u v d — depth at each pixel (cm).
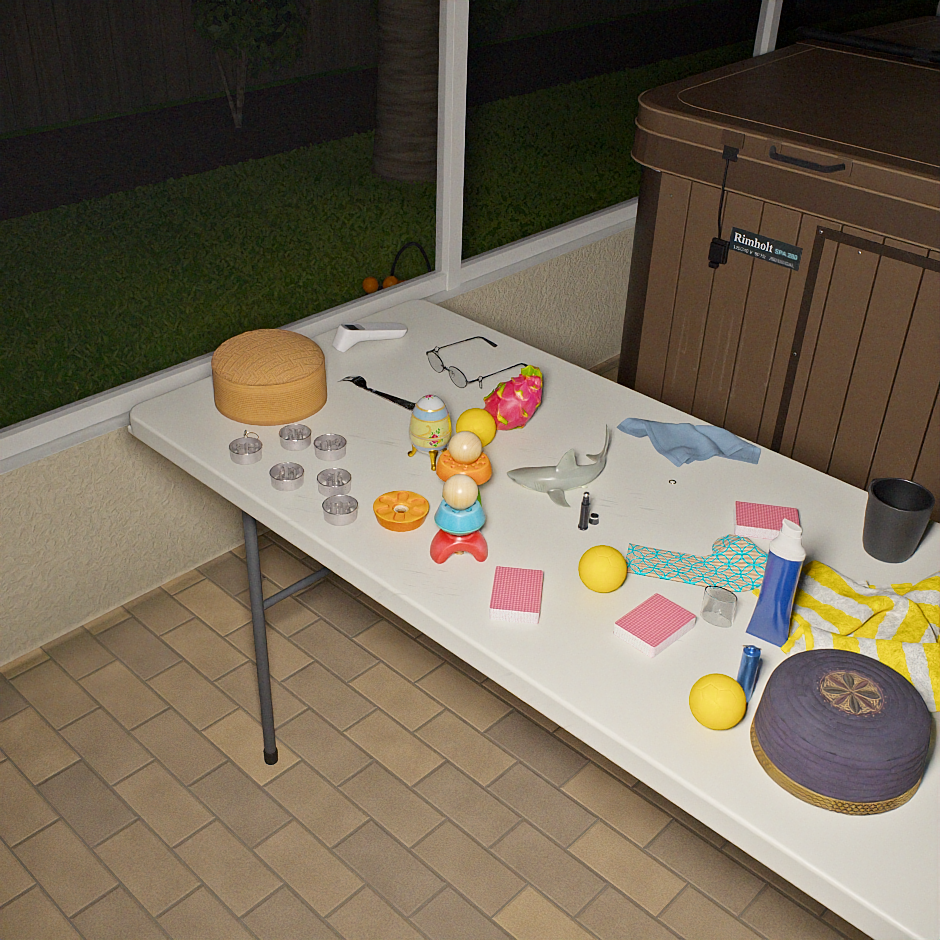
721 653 135.7
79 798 206.0
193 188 490.8
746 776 119.2
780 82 299.9
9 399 328.9
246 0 524.7
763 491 166.7
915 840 112.7
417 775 213.4
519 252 314.0
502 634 137.3
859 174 247.7
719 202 278.3
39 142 542.0
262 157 533.7
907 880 108.6
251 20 525.5
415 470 168.3
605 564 141.3
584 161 547.8
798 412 285.2
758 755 120.8
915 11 930.4
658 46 778.6
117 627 246.4
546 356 202.3
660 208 291.3
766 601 133.7
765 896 193.0
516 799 209.2
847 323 266.2
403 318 214.1
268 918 186.1
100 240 440.1
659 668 133.0
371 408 184.0
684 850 200.6
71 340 360.1
